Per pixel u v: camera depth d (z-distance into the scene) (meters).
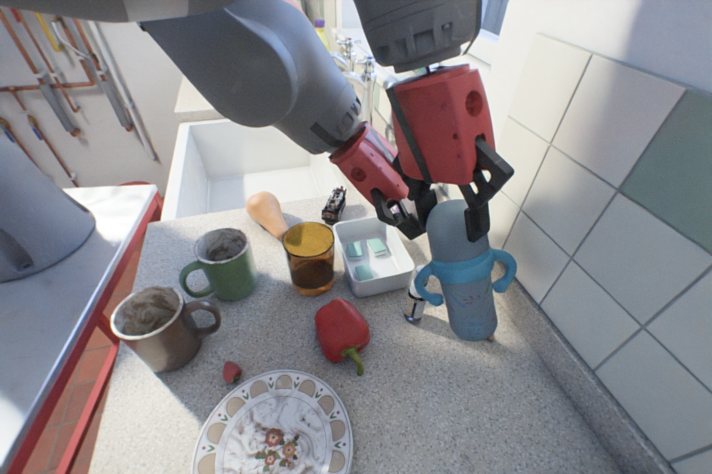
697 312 0.293
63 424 1.209
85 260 0.647
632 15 0.306
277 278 0.583
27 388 0.470
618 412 0.380
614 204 0.347
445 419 0.424
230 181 1.234
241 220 0.693
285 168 1.300
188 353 0.454
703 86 0.267
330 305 0.471
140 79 1.738
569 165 0.390
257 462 0.365
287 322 0.519
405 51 0.271
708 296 0.283
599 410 0.402
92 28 1.510
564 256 0.421
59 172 1.920
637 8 0.301
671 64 0.285
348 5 1.156
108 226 0.720
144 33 1.619
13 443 0.423
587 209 0.378
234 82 0.317
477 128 0.297
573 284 0.416
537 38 0.400
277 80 0.322
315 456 0.371
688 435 0.319
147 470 0.375
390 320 0.528
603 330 0.387
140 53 1.666
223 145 1.169
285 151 1.254
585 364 0.421
